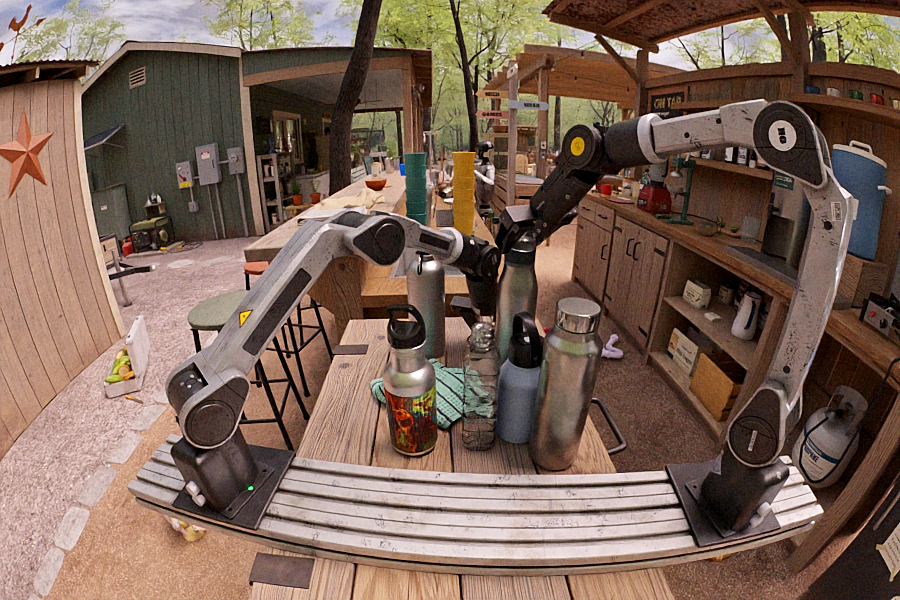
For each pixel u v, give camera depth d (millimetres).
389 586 350
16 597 522
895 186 788
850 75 830
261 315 375
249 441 1729
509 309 639
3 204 1278
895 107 568
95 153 4889
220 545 1185
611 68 5394
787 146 215
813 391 1401
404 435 506
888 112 600
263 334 382
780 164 227
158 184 5322
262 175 5469
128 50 4052
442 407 593
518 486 436
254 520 368
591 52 4783
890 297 818
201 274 4163
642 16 2234
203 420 330
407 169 1403
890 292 896
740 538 314
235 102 4882
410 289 711
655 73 5393
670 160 2676
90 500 1211
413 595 341
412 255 1492
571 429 458
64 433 1571
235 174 5393
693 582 1007
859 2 496
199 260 4743
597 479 431
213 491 355
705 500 367
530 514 400
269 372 2293
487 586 350
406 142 5211
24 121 1271
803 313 251
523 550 351
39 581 698
